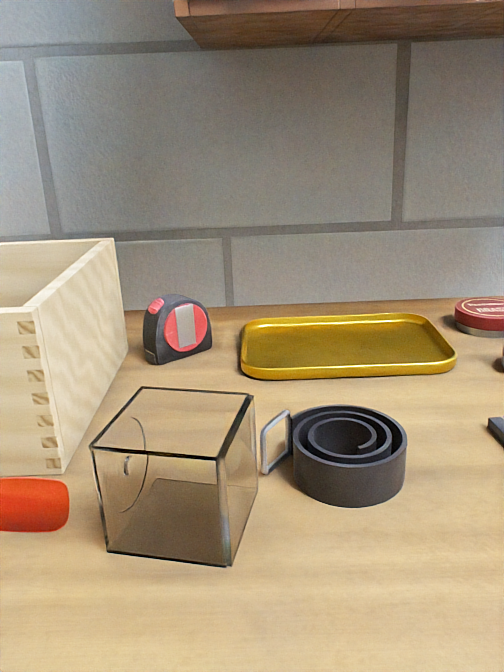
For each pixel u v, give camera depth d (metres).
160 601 0.312
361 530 0.358
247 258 0.768
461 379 0.548
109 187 0.734
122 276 0.777
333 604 0.305
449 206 0.743
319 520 0.368
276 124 0.707
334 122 0.706
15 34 0.670
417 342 0.631
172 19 0.665
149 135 0.711
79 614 0.306
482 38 0.673
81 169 0.726
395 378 0.556
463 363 0.582
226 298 0.790
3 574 0.336
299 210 0.745
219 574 0.329
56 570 0.337
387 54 0.678
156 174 0.728
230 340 0.667
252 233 0.757
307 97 0.695
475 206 0.743
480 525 0.358
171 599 0.313
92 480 0.420
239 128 0.708
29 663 0.280
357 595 0.310
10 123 0.706
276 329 0.686
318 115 0.703
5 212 0.746
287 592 0.314
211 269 0.773
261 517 0.373
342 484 0.373
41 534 0.367
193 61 0.681
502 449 0.435
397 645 0.281
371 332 0.664
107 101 0.697
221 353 0.632
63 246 0.596
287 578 0.324
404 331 0.663
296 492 0.396
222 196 0.738
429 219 0.750
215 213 0.746
